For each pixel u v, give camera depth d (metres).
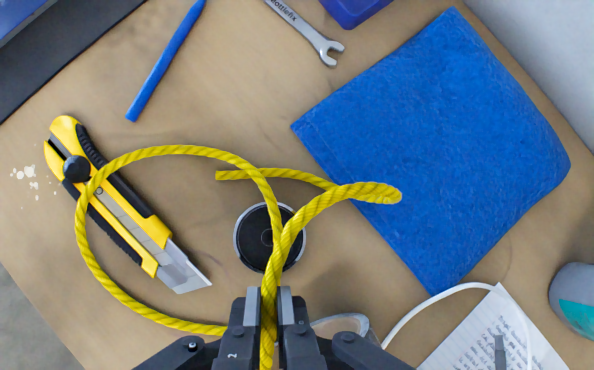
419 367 0.303
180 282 0.281
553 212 0.331
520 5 0.300
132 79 0.309
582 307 0.277
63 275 0.286
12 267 0.283
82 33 0.305
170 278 0.281
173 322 0.283
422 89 0.320
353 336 0.134
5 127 0.294
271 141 0.314
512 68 0.343
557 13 0.276
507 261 0.321
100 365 0.281
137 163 0.302
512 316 0.315
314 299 0.303
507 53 0.344
